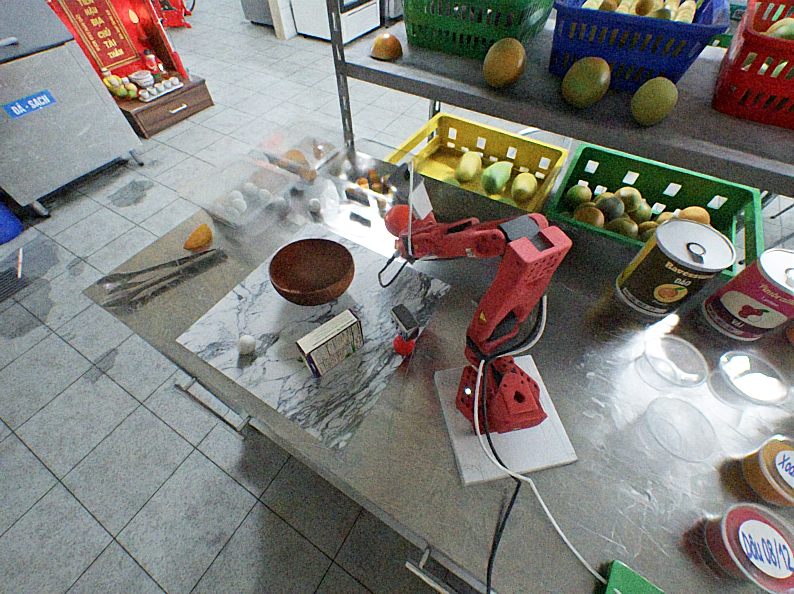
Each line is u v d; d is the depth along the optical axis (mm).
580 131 575
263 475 1132
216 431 1214
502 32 653
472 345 402
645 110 526
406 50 747
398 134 2405
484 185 1071
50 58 1606
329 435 441
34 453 1171
